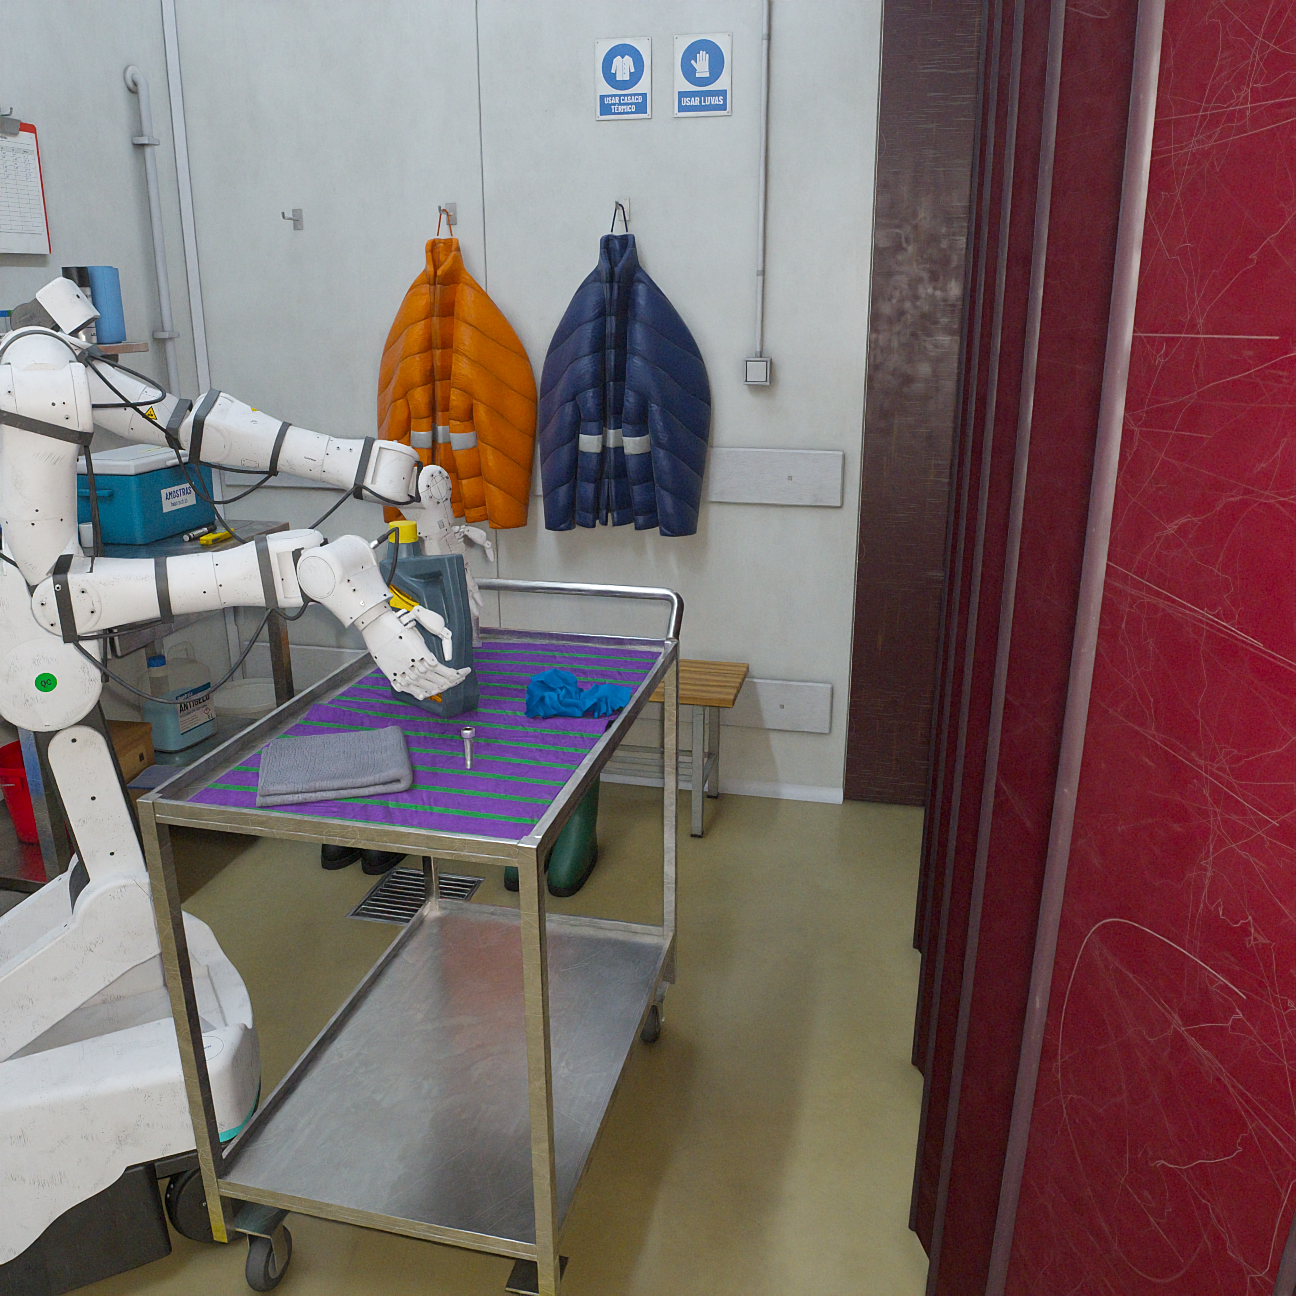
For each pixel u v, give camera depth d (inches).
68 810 65.58
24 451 52.52
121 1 118.20
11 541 54.43
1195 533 20.30
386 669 60.87
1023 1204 28.27
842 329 119.44
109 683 125.65
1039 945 26.49
